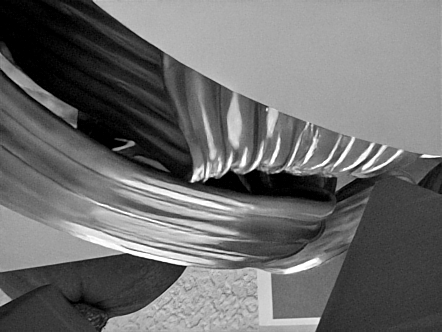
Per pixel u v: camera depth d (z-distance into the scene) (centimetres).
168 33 8.9
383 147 10.3
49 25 11.7
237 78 8.8
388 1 8.5
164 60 10.0
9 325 9.4
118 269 33.8
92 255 26.2
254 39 8.8
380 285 5.7
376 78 8.5
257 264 13.9
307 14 8.6
